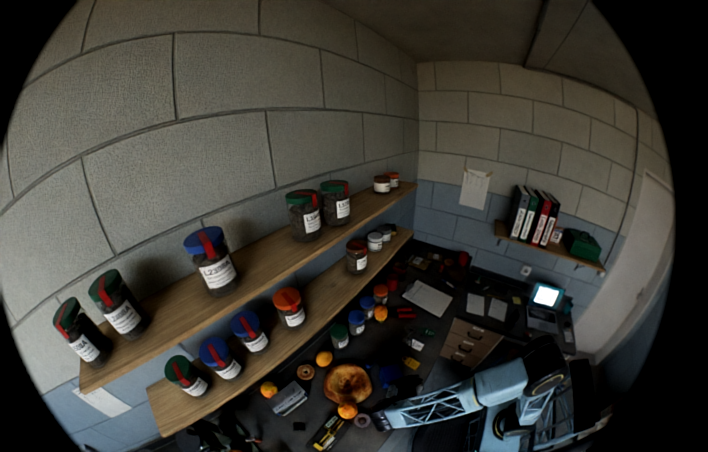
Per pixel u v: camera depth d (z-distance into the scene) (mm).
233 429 471
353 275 845
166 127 309
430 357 789
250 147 493
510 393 194
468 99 1042
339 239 572
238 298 361
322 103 636
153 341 234
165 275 381
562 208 803
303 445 456
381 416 382
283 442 462
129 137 248
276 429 516
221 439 382
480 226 1347
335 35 565
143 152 285
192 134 364
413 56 997
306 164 663
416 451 625
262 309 663
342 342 872
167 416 246
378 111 913
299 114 581
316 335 957
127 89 201
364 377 724
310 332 594
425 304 1113
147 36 170
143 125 265
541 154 821
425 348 844
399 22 599
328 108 664
